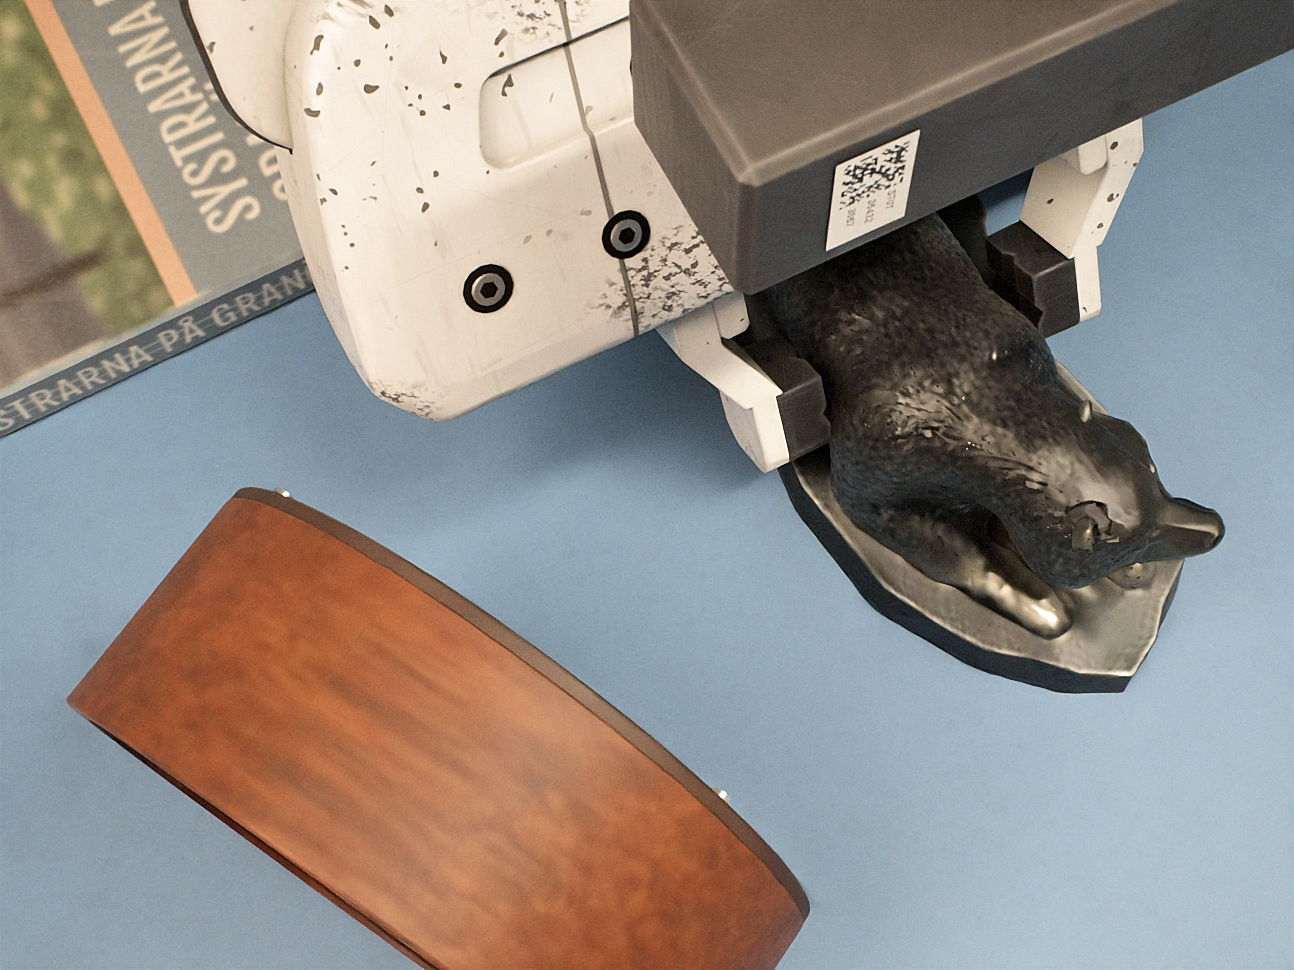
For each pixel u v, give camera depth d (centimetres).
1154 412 40.4
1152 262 41.4
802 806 37.7
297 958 36.6
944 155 23.1
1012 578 37.5
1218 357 40.8
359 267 29.5
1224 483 40.0
